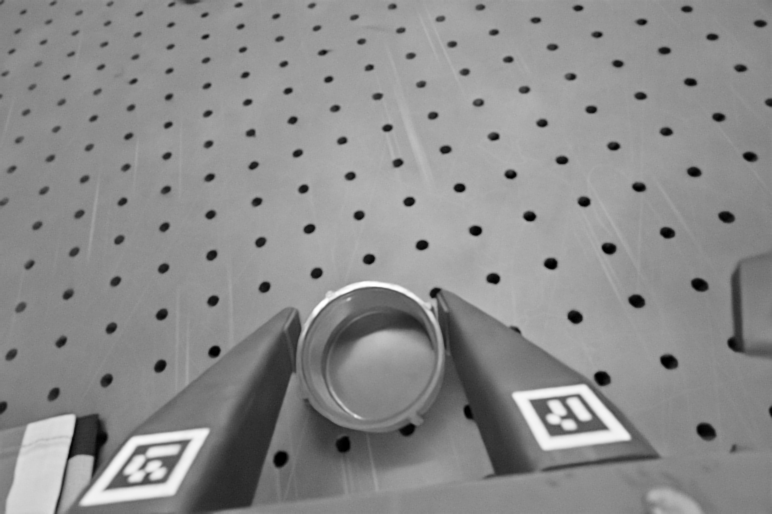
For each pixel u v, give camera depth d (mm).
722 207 167
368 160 205
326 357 162
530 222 177
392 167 201
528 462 68
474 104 215
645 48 209
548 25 227
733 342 150
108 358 180
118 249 205
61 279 202
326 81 238
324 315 148
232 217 203
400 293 146
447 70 223
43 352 186
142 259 200
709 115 187
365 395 154
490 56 223
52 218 220
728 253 159
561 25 225
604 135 191
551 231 174
